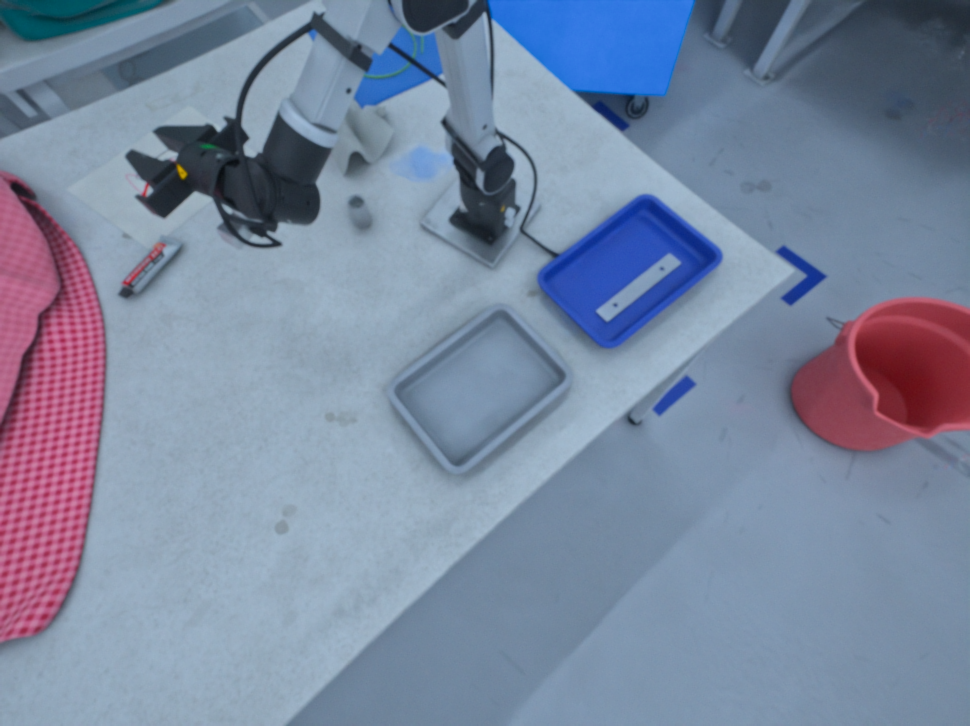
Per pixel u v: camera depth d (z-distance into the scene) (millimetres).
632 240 900
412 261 894
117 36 1081
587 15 1731
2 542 732
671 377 1282
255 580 710
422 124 1004
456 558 715
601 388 805
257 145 983
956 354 1470
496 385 803
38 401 799
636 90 1850
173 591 708
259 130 995
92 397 801
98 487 758
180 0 1104
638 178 954
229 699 665
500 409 788
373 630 686
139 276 858
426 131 998
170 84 1029
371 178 959
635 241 899
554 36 1776
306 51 1066
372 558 717
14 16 1031
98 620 699
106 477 763
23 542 731
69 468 764
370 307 861
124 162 963
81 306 856
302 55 1062
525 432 780
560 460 764
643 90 1848
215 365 823
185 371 820
